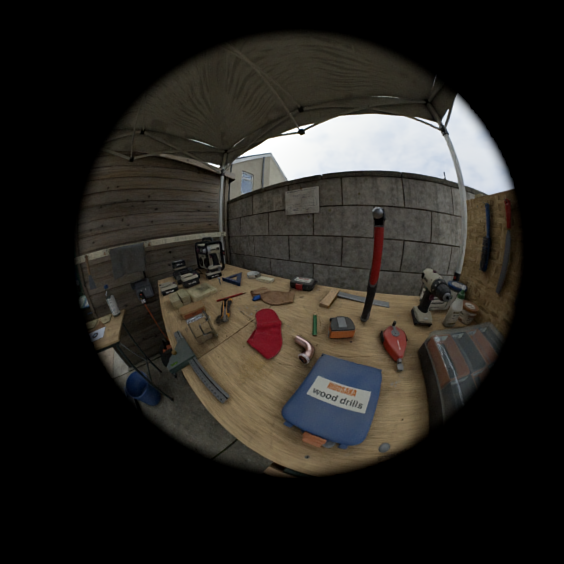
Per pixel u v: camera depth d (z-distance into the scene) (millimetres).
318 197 835
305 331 331
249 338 286
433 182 421
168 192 659
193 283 572
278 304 476
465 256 231
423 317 241
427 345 140
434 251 514
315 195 842
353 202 744
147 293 512
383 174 594
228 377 153
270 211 1072
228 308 404
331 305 466
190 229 964
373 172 623
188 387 323
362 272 800
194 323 217
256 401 112
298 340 276
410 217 575
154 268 622
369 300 327
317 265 954
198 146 661
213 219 1206
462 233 262
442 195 405
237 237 1363
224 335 281
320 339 295
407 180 525
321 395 114
